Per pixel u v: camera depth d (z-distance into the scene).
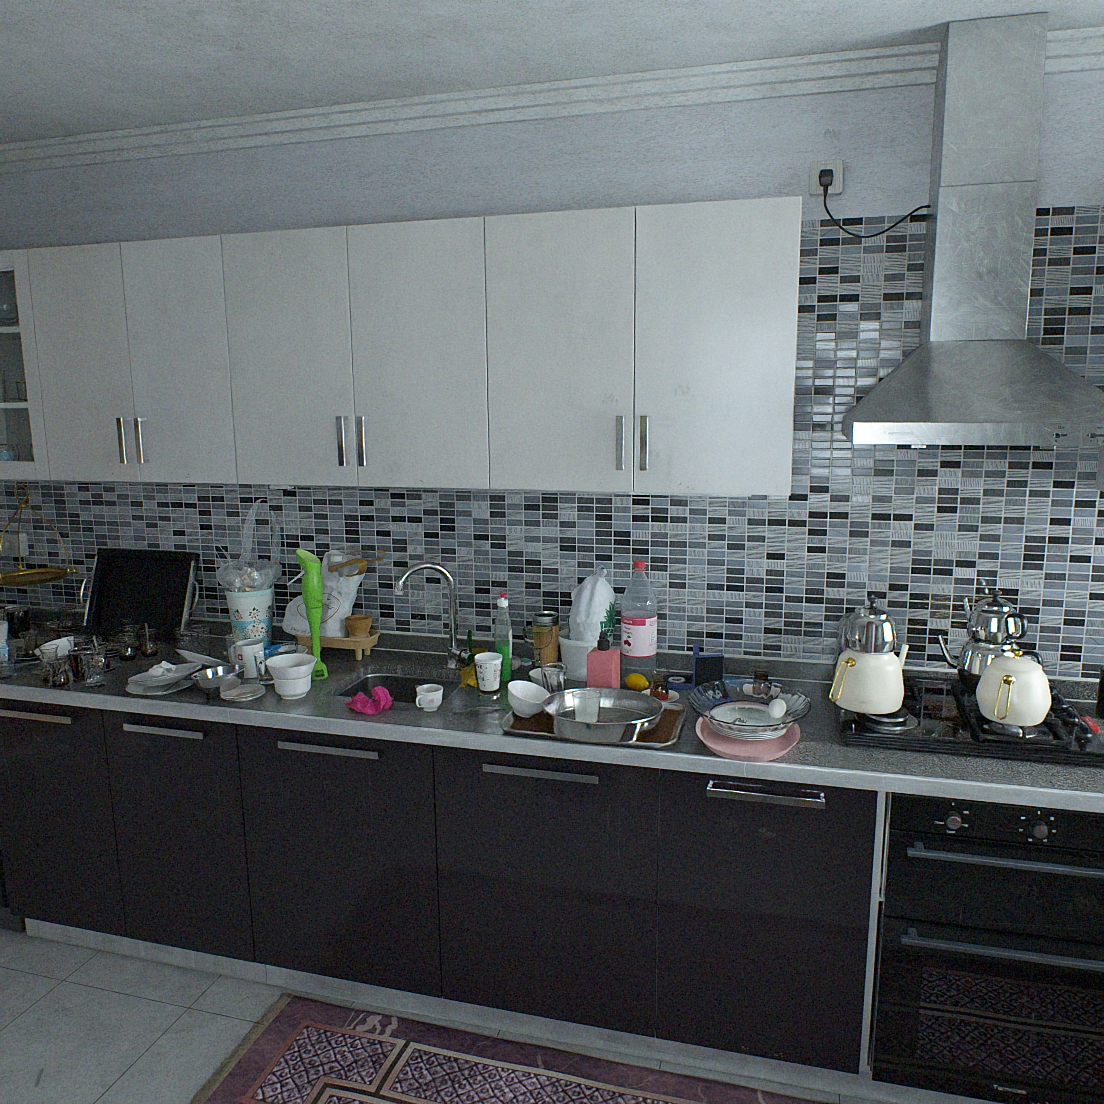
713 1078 2.238
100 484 3.154
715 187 2.425
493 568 2.799
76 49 2.156
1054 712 2.187
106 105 2.577
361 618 2.866
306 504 2.941
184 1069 2.280
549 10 1.976
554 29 2.081
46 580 3.016
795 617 2.569
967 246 2.108
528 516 2.737
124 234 2.951
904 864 1.947
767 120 2.360
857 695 2.094
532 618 2.677
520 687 2.338
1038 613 2.390
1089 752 1.945
